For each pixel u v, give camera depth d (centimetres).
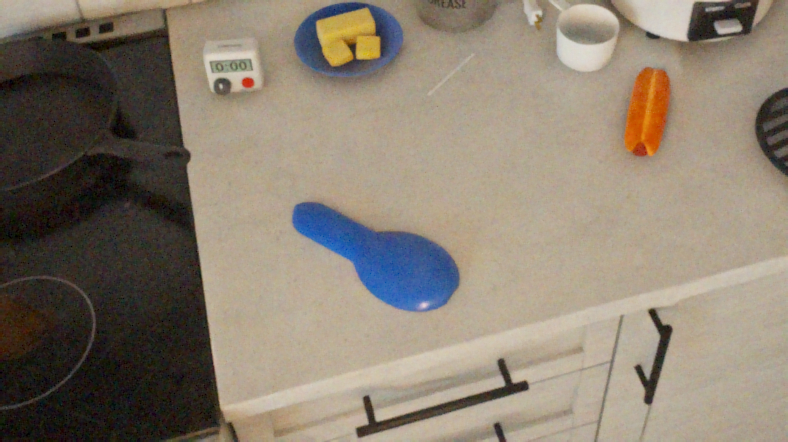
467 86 130.0
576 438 134.3
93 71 130.0
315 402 110.0
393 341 103.3
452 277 107.4
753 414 148.5
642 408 133.8
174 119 126.8
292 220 114.4
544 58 133.6
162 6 141.7
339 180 119.0
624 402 130.9
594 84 129.8
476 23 137.5
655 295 107.4
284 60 134.3
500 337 104.2
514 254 110.9
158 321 105.6
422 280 106.6
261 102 128.7
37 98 129.2
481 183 118.3
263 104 128.4
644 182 117.9
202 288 109.7
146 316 106.1
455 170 119.8
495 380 116.7
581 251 111.0
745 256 110.1
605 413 131.5
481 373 116.2
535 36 136.8
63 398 99.5
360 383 102.5
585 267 109.4
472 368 114.8
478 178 118.8
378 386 111.5
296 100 128.8
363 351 102.6
